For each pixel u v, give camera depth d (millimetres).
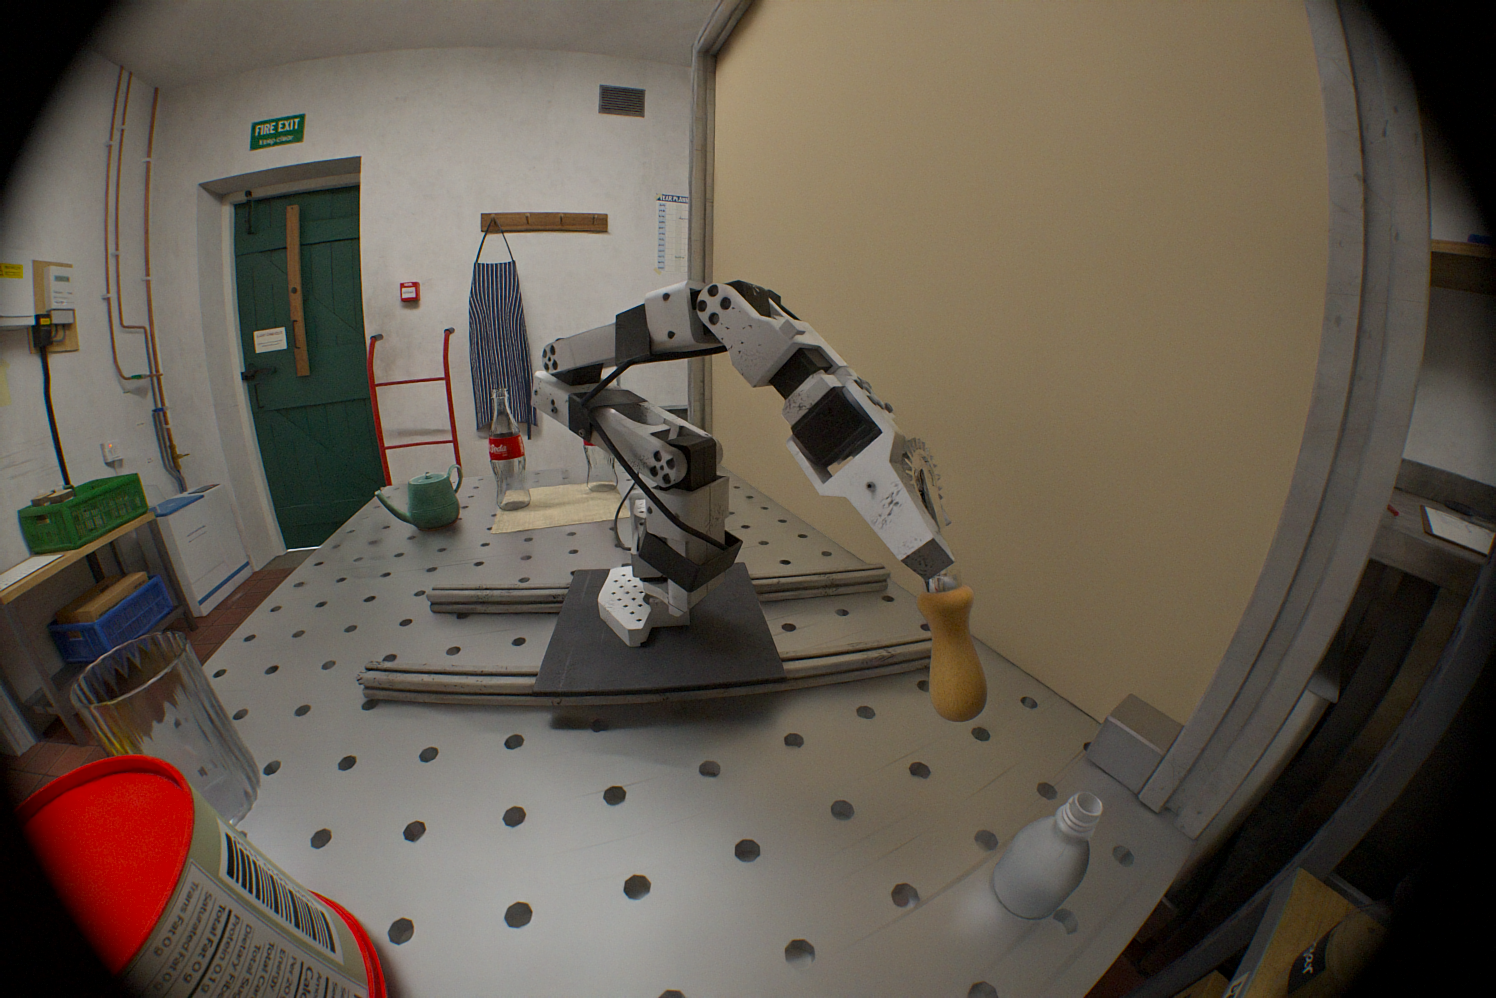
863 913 140
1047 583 265
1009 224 254
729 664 269
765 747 234
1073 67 176
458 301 1795
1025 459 275
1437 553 160
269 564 1759
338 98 1251
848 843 174
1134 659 205
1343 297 80
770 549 494
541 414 2105
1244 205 123
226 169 1119
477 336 1823
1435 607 164
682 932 134
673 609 280
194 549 1238
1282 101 88
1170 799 154
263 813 138
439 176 1579
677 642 290
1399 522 222
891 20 291
